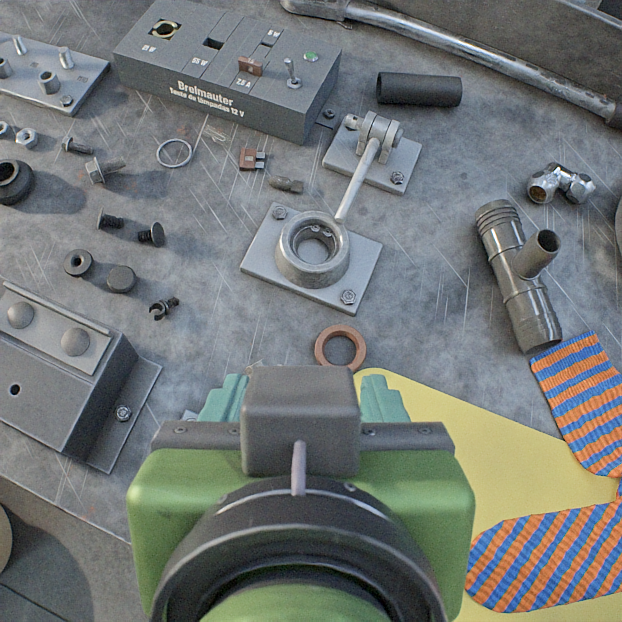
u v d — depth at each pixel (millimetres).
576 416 384
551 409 388
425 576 117
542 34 482
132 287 397
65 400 323
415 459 162
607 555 347
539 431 384
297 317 404
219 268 415
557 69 508
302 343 398
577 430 380
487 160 466
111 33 498
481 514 359
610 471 360
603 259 439
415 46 512
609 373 396
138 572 152
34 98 456
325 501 124
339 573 148
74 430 320
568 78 512
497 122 483
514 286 393
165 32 466
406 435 180
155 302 391
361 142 433
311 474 152
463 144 471
